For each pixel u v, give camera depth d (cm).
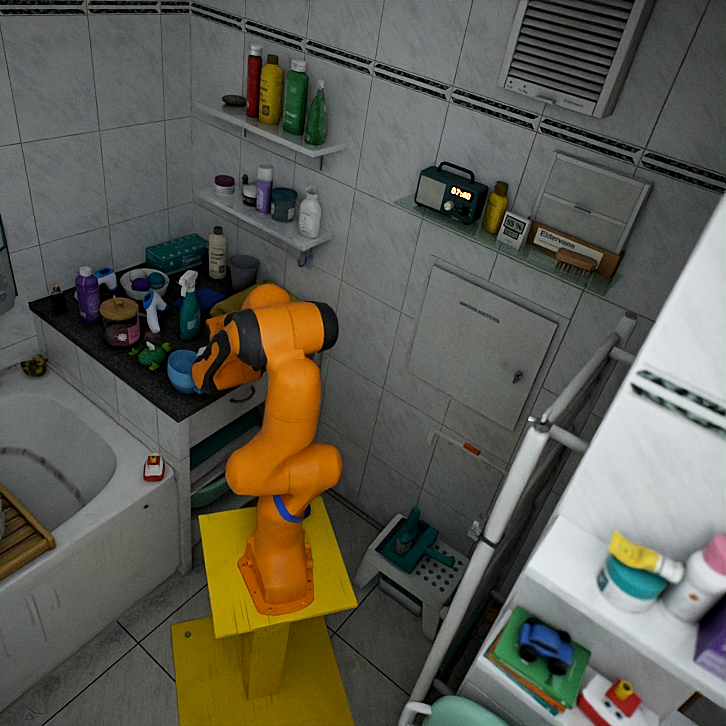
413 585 206.8
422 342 193.6
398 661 204.7
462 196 152.5
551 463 135.0
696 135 127.3
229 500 236.3
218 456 211.3
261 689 184.2
